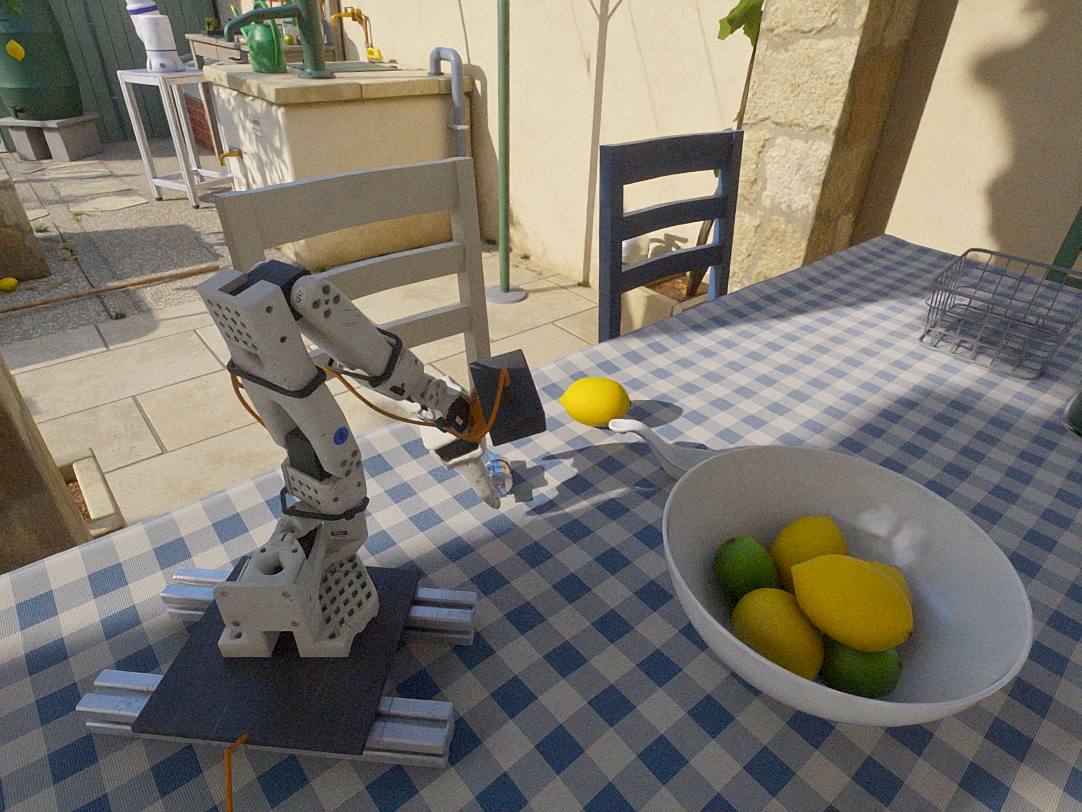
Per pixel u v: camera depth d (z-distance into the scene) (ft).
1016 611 1.378
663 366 2.870
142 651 1.544
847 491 1.811
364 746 1.266
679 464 2.205
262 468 5.987
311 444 1.384
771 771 1.361
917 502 1.698
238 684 1.354
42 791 1.263
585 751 1.384
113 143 17.815
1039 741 1.436
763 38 5.713
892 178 6.193
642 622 1.680
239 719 1.289
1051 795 1.334
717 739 1.417
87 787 1.274
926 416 2.601
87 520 4.131
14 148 16.576
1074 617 1.744
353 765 1.338
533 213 10.555
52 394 6.914
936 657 1.483
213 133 16.234
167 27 11.670
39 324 8.316
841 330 3.273
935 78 5.632
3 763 1.304
